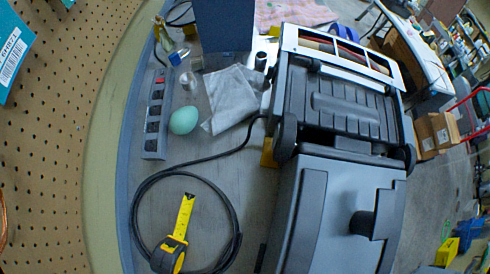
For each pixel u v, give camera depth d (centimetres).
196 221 34.3
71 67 17.6
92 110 26.7
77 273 11.1
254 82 43.8
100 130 29.3
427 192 112.5
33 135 11.4
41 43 9.5
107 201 28.5
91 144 26.1
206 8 34.2
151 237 32.2
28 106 9.4
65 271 8.9
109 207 28.7
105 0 21.5
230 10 35.5
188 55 49.5
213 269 28.7
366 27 194.2
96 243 20.9
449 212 97.5
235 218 34.1
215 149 39.9
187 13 58.0
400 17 99.6
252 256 31.7
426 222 100.2
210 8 34.3
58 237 11.0
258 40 51.9
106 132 31.5
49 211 11.1
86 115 23.0
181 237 32.0
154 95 40.6
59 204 13.7
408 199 112.4
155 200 35.4
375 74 32.6
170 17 57.4
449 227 87.6
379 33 193.1
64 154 16.9
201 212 35.0
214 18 37.4
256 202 36.0
